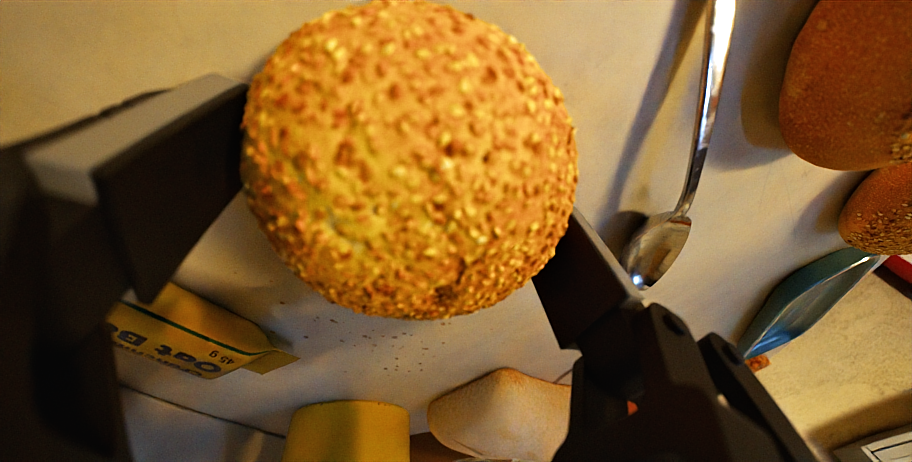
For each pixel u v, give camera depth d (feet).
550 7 0.176
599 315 0.189
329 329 0.393
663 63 0.209
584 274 0.211
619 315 0.181
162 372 0.429
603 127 0.241
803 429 1.869
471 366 0.553
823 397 1.952
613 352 0.178
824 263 0.481
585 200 0.297
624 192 0.297
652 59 0.206
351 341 0.424
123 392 0.443
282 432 0.734
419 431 0.880
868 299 2.286
